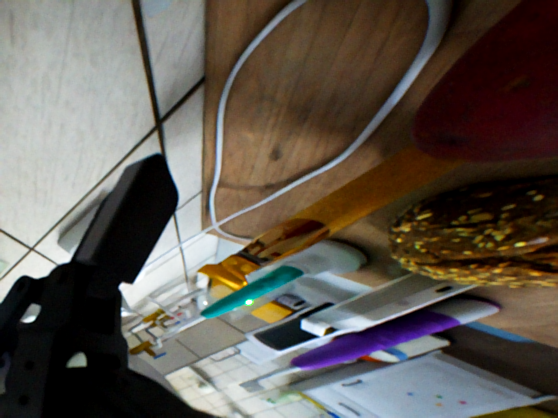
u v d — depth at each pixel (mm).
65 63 132
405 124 122
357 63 114
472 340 1022
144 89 160
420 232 143
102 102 157
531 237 109
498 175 117
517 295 160
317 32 114
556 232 105
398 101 116
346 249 212
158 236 56
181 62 155
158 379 612
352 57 114
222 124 187
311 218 136
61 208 224
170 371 844
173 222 327
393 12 96
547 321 162
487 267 125
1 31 112
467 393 1119
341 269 232
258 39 127
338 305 206
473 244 126
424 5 90
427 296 172
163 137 200
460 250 131
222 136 197
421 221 141
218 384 2004
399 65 107
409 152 119
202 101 185
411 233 148
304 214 140
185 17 135
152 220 52
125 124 176
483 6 83
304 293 412
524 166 109
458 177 127
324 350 225
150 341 611
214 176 248
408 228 147
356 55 112
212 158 228
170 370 845
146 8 99
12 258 259
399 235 154
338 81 124
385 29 101
